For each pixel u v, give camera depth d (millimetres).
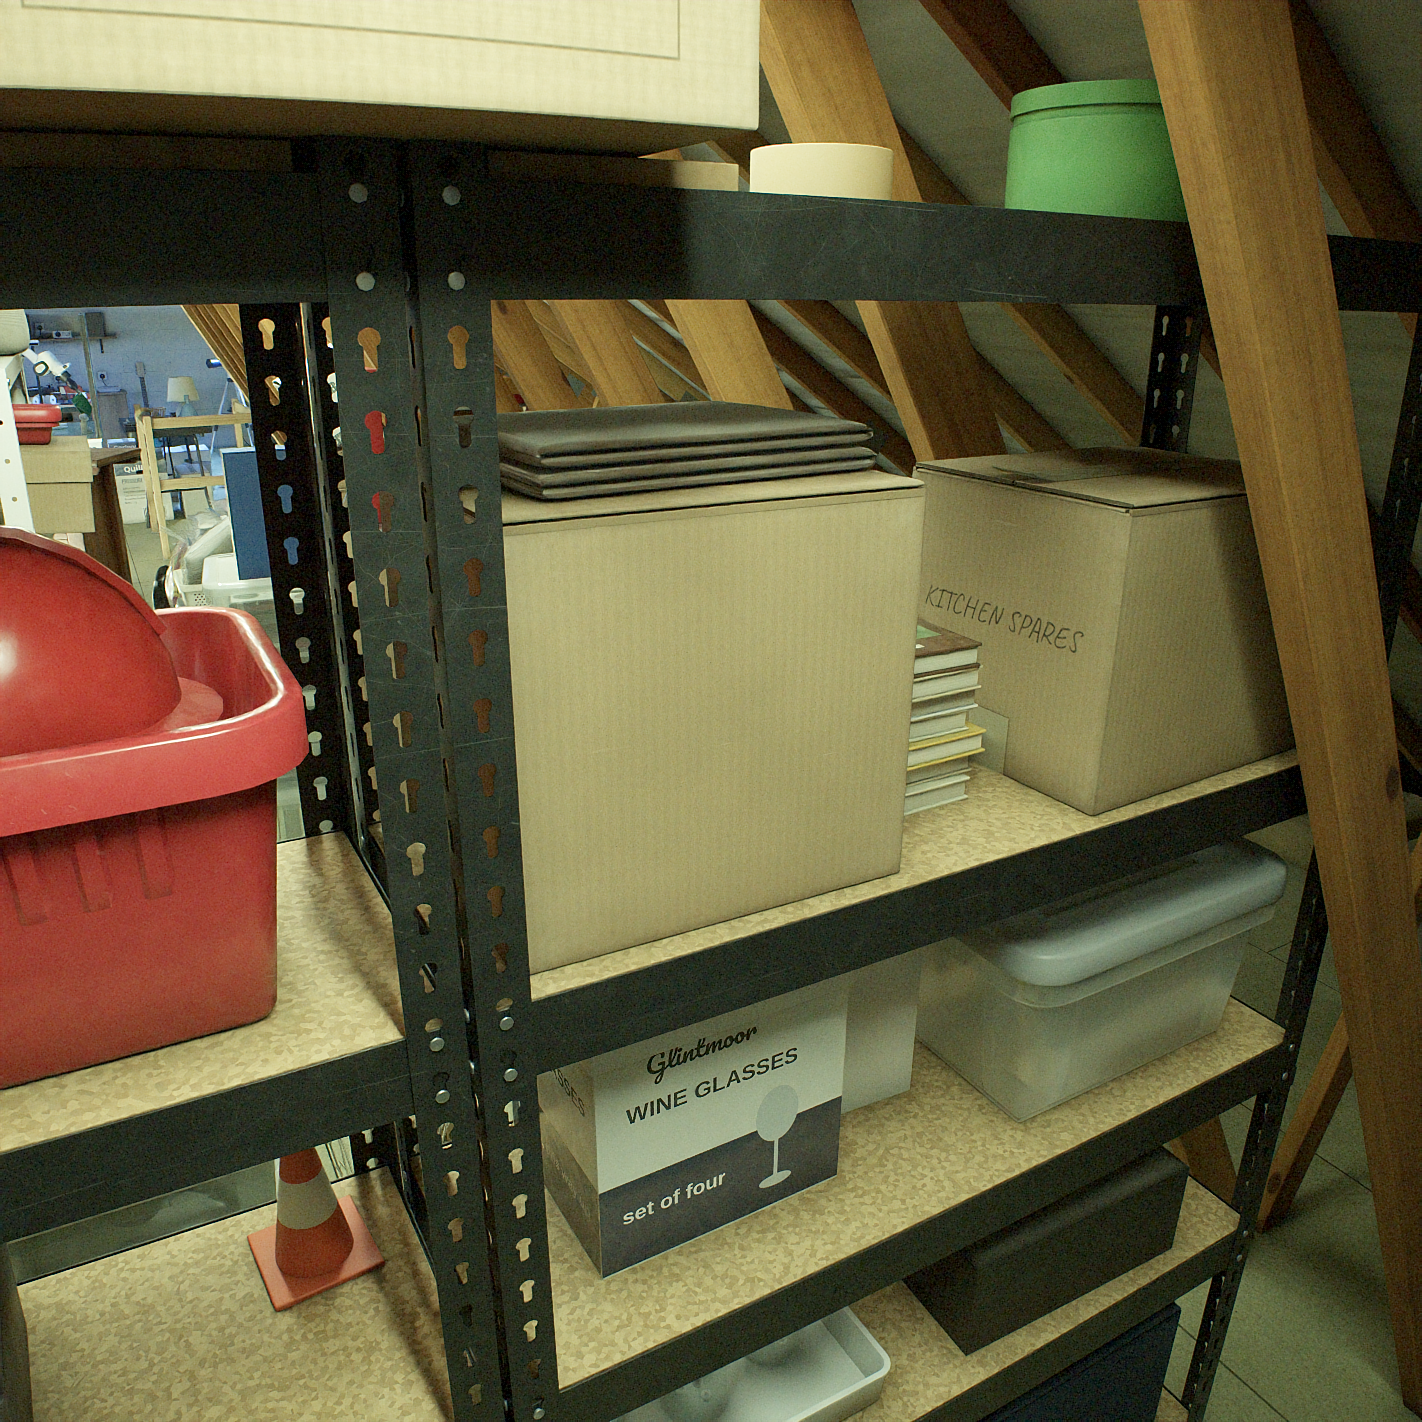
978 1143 1048
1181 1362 1843
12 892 549
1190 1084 1125
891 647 764
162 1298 871
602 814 695
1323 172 1321
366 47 401
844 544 719
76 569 608
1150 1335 1280
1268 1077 1191
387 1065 645
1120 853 929
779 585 705
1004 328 2415
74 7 354
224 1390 795
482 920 645
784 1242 937
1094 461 1051
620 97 451
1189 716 956
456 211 520
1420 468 979
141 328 12326
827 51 940
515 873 646
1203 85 639
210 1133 603
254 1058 627
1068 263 711
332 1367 817
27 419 1725
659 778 706
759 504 680
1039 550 921
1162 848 957
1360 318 1677
